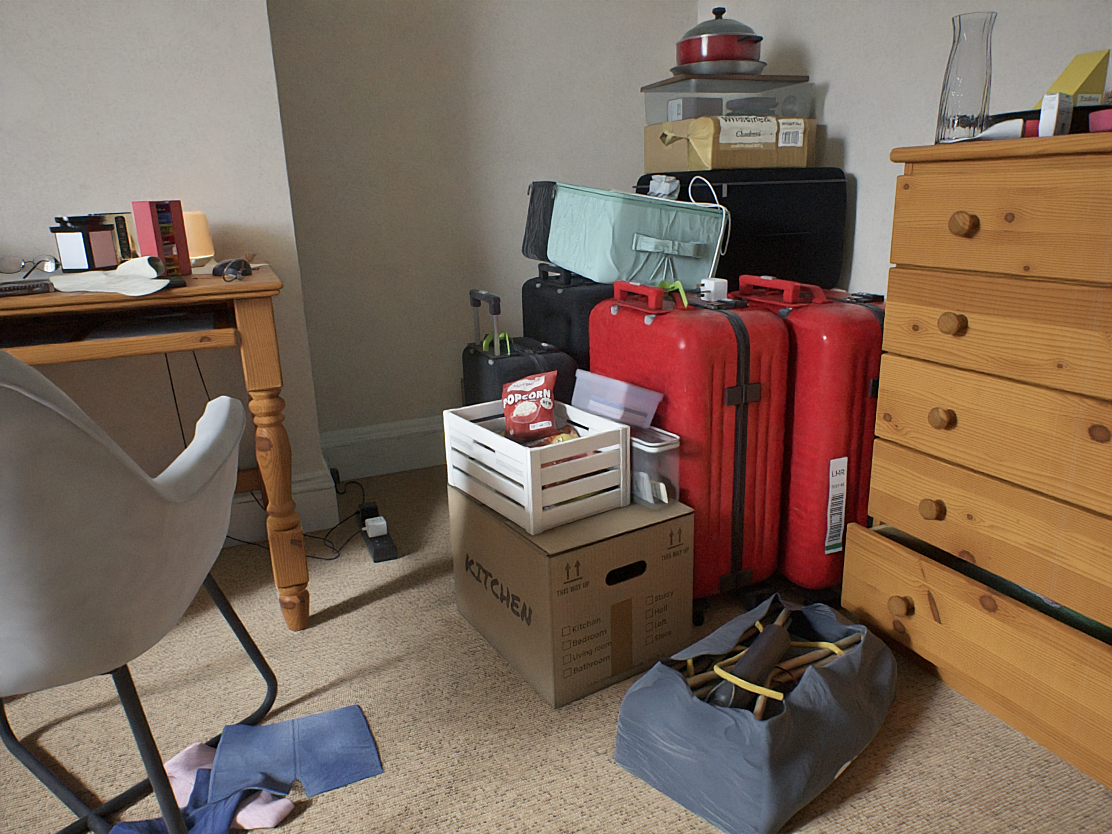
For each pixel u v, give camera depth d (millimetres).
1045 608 1284
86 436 725
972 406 1285
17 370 672
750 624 1411
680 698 1190
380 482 2529
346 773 1257
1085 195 1075
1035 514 1211
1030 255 1159
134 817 1185
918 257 1339
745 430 1525
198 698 1463
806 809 1159
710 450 1504
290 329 2042
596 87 2586
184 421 1996
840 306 1533
